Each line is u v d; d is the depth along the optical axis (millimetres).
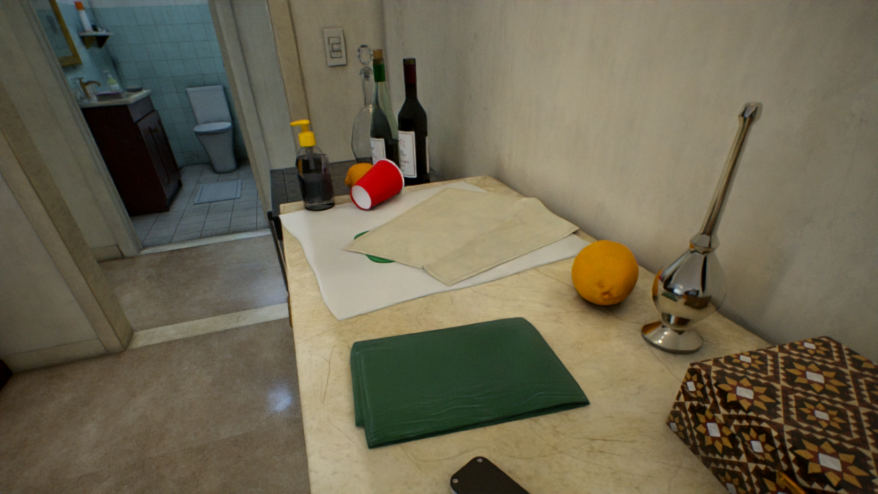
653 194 574
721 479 316
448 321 509
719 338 460
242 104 2637
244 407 1661
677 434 354
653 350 448
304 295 575
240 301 2335
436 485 327
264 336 2051
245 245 2968
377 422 373
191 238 3117
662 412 377
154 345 2029
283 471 1408
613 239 666
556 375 411
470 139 1098
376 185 818
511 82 854
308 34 1588
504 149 939
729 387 303
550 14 698
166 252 2927
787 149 409
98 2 4029
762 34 409
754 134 435
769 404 288
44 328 1849
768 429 273
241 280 2539
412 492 323
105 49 4166
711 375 314
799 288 425
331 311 537
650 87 543
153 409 1674
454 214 797
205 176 4533
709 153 486
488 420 374
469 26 976
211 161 4586
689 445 343
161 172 3604
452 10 1043
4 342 1829
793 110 398
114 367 1904
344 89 1720
